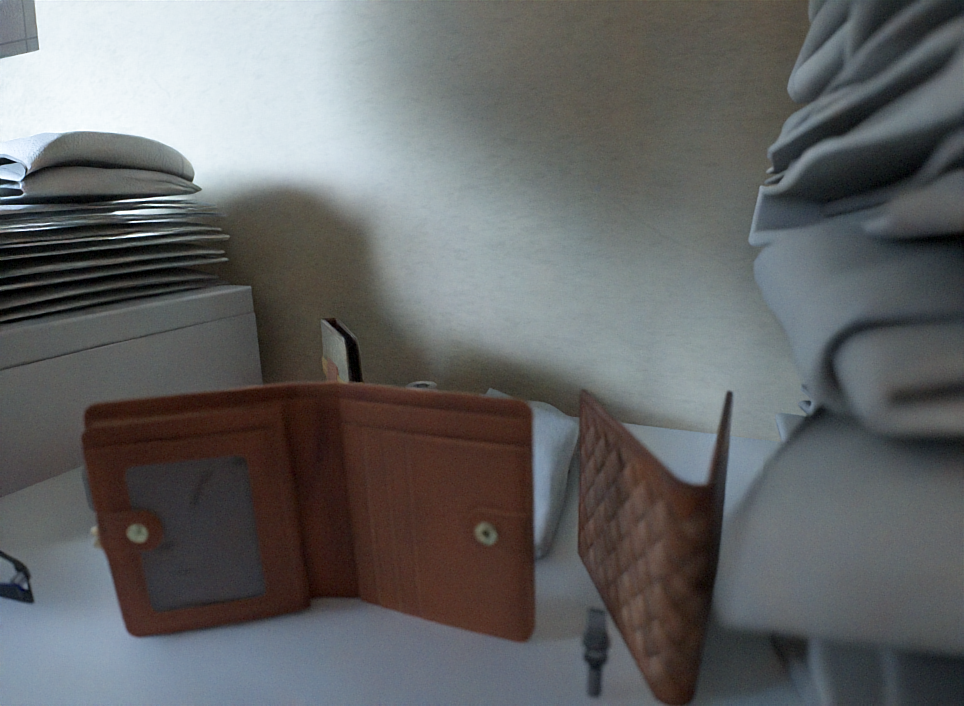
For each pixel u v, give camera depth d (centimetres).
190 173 58.4
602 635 21.1
